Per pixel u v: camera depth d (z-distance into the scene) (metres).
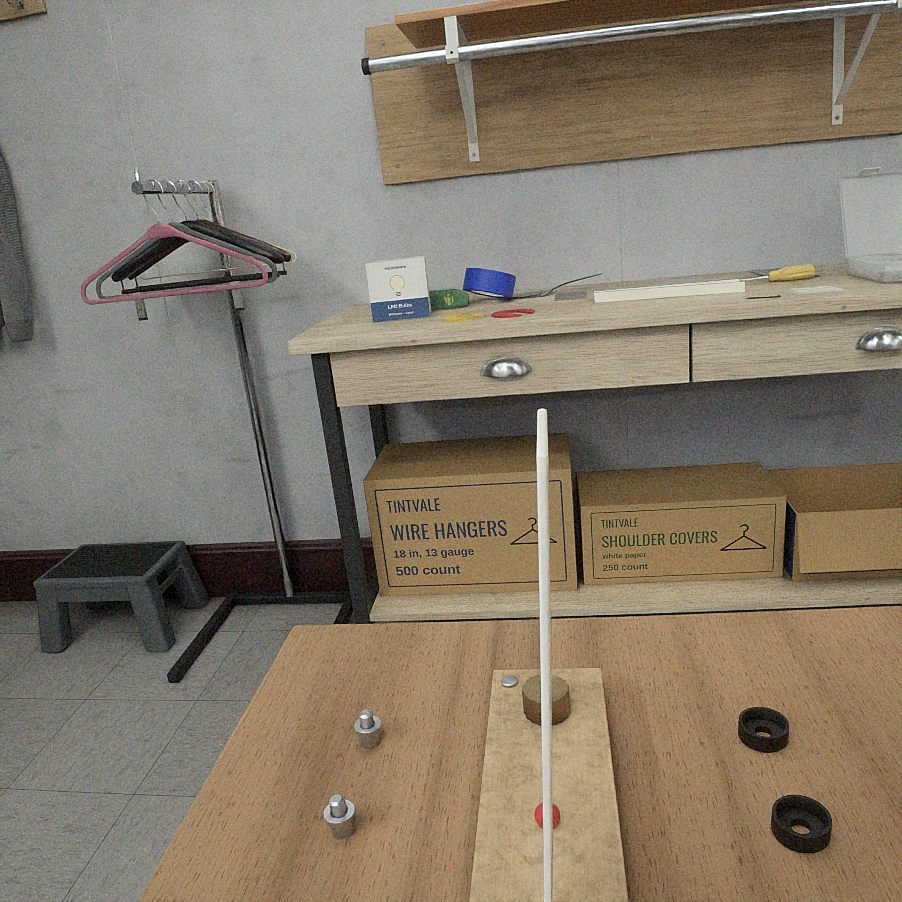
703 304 1.359
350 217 1.846
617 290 1.529
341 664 0.385
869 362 1.366
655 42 1.621
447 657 0.381
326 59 1.731
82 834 1.376
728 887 0.237
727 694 0.330
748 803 0.270
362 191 1.821
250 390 1.950
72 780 1.523
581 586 1.697
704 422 1.907
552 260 1.821
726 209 1.734
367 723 0.319
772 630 0.372
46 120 1.854
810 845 0.243
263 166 1.829
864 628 0.364
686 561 1.651
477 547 1.680
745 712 0.306
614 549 1.663
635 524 1.637
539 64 1.664
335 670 0.380
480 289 1.629
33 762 1.588
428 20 1.416
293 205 1.852
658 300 1.459
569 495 1.612
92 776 1.530
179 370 2.036
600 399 1.921
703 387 1.878
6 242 1.871
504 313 1.477
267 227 1.878
